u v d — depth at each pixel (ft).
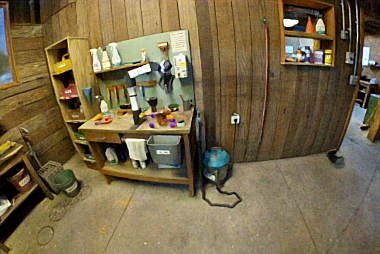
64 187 4.090
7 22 3.027
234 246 2.704
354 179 3.053
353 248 1.210
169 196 4.682
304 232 2.398
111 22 4.439
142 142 3.724
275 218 3.151
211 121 5.299
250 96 4.730
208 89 4.880
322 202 2.974
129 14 4.269
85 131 4.211
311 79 4.062
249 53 4.216
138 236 3.216
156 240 3.112
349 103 3.955
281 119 4.825
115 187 5.123
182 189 4.951
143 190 4.997
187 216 3.848
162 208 4.202
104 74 5.192
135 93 3.709
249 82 4.563
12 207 2.403
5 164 2.531
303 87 4.235
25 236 2.222
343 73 3.633
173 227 3.510
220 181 4.818
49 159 5.482
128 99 5.429
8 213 2.131
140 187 5.146
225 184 4.906
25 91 4.451
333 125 4.460
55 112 6.195
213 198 4.397
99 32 4.633
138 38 4.512
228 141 5.507
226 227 3.300
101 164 4.962
